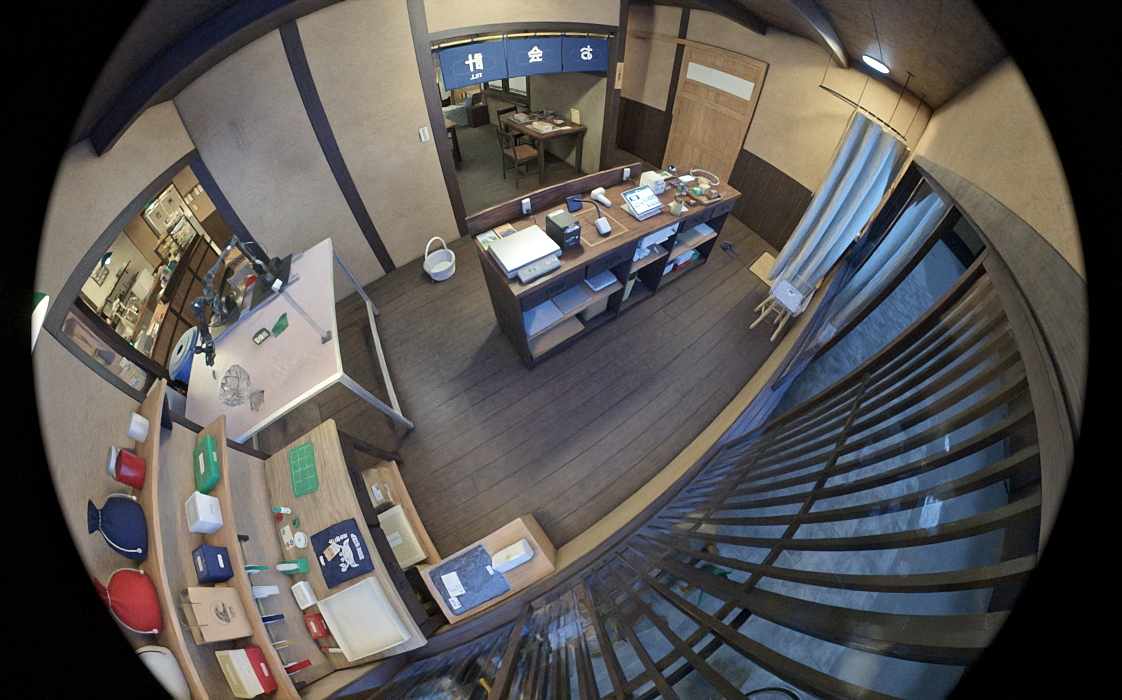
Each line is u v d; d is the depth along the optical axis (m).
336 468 0.933
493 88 4.419
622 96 3.609
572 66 2.121
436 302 2.439
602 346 2.206
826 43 0.783
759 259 2.840
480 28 1.427
